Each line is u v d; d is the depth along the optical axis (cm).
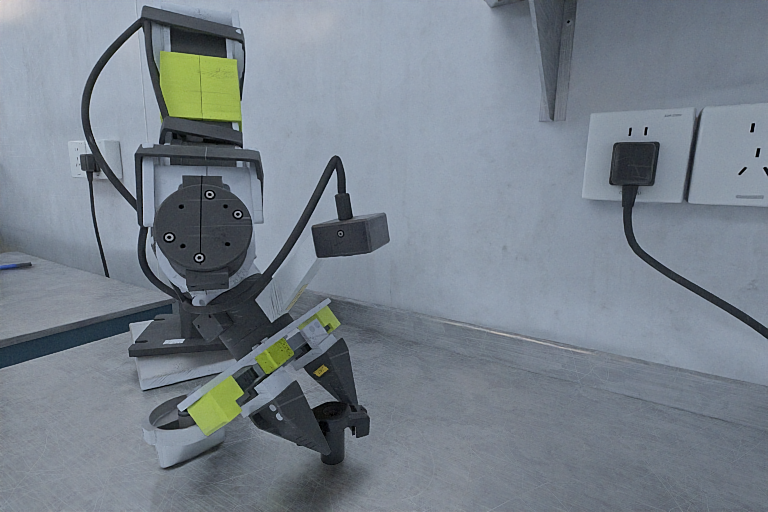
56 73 105.8
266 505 28.9
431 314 58.4
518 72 47.6
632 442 36.6
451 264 55.7
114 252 103.9
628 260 44.6
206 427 26.6
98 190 103.5
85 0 93.5
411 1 53.1
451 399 43.1
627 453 35.1
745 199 36.2
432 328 55.8
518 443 36.2
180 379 45.3
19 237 135.8
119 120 93.6
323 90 62.5
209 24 39.8
